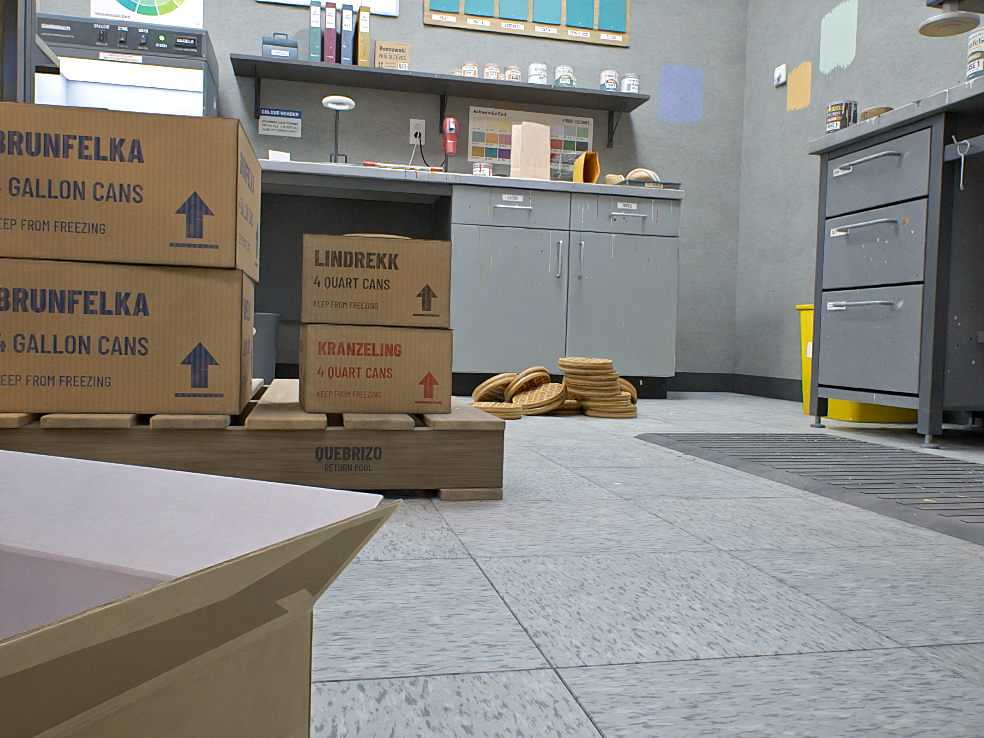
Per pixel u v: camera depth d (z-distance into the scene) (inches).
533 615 28.47
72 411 44.87
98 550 18.92
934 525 44.39
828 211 96.52
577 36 155.60
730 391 165.80
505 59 153.30
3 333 43.93
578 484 54.63
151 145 45.00
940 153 79.63
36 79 119.48
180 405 46.14
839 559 37.30
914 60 117.75
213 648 13.21
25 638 8.07
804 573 34.81
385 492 49.83
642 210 135.78
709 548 38.60
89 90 135.08
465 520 42.92
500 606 29.33
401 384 50.40
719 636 26.98
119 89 136.05
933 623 28.90
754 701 22.12
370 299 49.72
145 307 45.48
